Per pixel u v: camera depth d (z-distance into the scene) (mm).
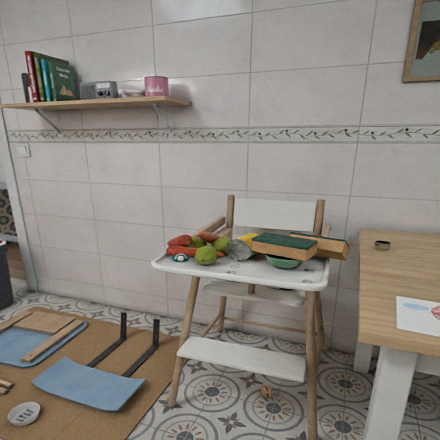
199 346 1121
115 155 1645
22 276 2405
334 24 1168
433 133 1167
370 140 1241
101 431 1116
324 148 1304
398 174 1244
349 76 1201
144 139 1563
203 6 1296
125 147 1611
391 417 695
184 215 1616
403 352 643
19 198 1961
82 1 1459
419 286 793
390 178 1257
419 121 1170
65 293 2085
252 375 1390
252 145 1398
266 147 1380
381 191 1282
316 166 1335
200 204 1567
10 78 1721
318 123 1284
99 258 1896
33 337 1627
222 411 1205
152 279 1808
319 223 1255
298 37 1218
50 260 2039
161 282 1793
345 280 1440
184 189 1572
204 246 920
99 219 1806
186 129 1476
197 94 1411
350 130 1253
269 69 1285
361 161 1274
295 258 854
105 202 1756
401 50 1126
